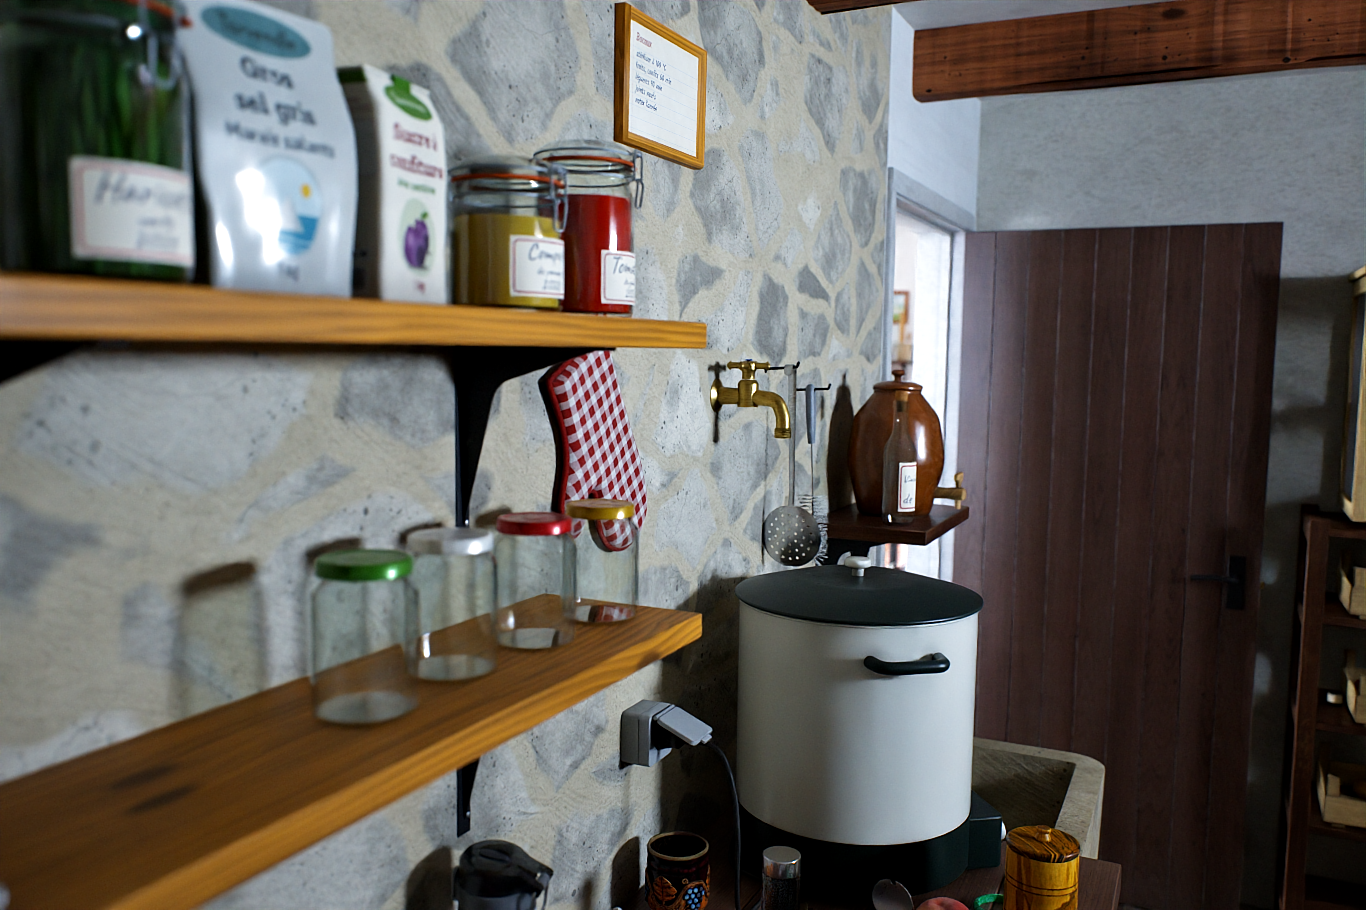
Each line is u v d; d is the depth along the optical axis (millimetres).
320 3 948
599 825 1476
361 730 838
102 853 630
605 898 1503
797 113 2005
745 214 1813
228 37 729
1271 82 3131
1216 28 2429
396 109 840
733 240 1775
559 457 1336
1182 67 2468
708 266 1693
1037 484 3315
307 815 696
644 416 1530
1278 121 3131
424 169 877
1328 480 3146
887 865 1528
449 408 1138
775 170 1923
